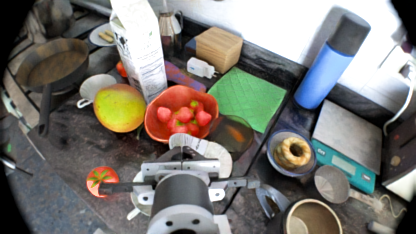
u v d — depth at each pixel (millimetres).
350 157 419
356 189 399
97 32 669
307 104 506
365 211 369
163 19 542
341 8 397
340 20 350
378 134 470
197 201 146
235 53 580
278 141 436
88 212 1083
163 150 418
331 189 394
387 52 394
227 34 579
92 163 383
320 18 440
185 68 592
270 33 543
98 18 849
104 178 327
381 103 482
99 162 386
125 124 356
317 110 537
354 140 450
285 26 504
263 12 512
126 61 383
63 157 383
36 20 552
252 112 500
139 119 380
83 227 1028
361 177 397
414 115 383
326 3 410
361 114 519
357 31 328
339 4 394
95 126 438
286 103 543
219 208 357
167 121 424
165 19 541
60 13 608
